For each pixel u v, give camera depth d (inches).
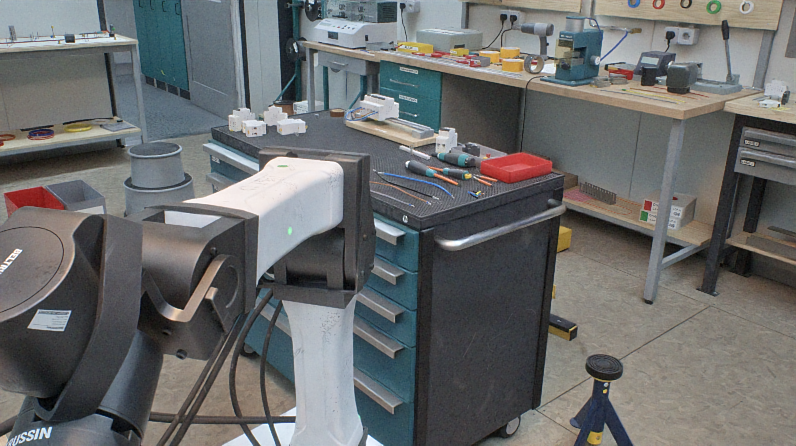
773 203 131.87
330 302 24.62
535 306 81.73
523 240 76.35
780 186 130.22
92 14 198.71
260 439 38.00
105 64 204.84
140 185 154.06
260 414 93.92
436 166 80.14
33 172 189.40
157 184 153.76
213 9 236.90
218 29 238.33
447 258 68.94
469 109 160.84
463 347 74.93
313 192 21.44
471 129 163.25
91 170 191.96
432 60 153.09
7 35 186.83
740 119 117.39
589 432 87.09
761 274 136.59
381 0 189.13
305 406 27.06
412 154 84.51
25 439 11.94
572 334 112.62
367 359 76.21
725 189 122.04
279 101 236.75
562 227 146.41
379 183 73.75
